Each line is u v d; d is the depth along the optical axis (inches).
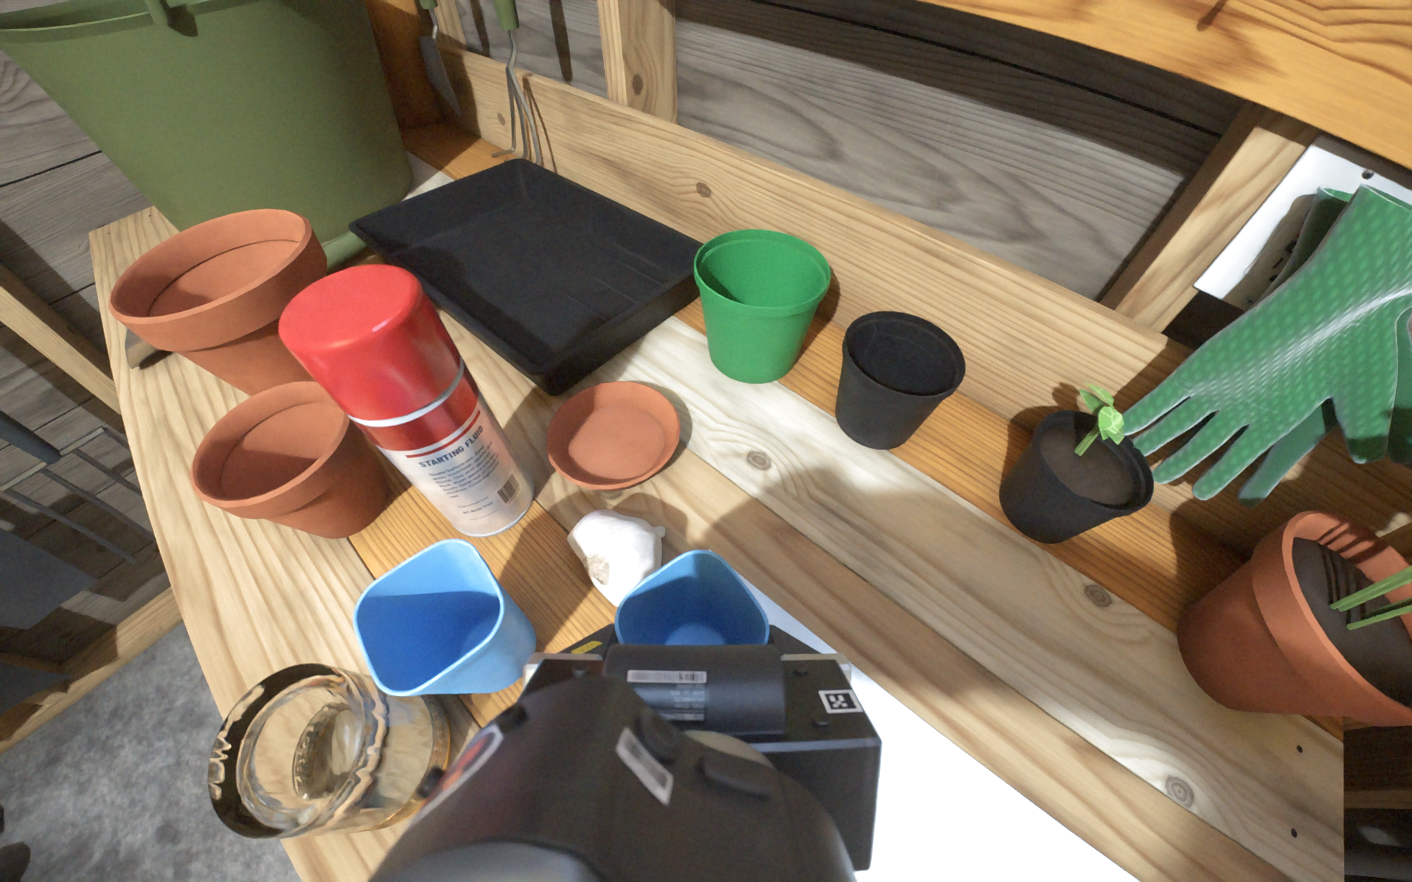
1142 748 10.53
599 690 3.68
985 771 10.16
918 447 16.39
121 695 32.33
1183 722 10.92
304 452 12.55
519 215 24.35
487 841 2.22
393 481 13.91
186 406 14.91
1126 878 8.71
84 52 12.34
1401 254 7.05
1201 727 10.83
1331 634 8.69
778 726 5.22
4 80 18.17
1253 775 10.01
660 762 3.40
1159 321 13.01
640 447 15.29
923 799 9.76
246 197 18.47
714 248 16.83
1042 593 13.17
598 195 22.25
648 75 21.76
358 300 7.90
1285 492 12.36
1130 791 9.90
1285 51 7.79
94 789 27.84
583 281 20.95
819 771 5.00
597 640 7.95
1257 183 9.81
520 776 2.71
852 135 19.33
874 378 17.71
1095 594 13.22
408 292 8.14
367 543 12.57
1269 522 13.12
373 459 12.72
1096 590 13.30
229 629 10.61
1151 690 11.46
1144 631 12.53
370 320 7.59
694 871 2.63
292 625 10.92
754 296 19.08
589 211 23.01
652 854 2.55
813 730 5.26
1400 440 8.78
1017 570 13.60
